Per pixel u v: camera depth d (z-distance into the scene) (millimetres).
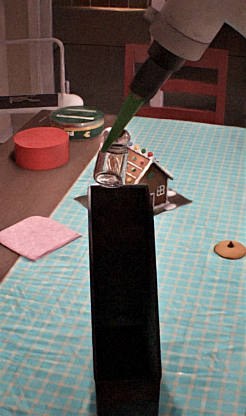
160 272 1305
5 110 3106
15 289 1244
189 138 1987
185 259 1350
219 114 2402
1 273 1296
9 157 1847
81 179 1708
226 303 1206
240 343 1096
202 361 1055
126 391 859
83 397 974
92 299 877
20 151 1756
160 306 1199
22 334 1116
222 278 1284
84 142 1952
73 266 1323
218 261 1343
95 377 846
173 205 1560
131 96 741
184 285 1262
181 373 1028
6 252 1371
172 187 1667
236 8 657
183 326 1143
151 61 731
